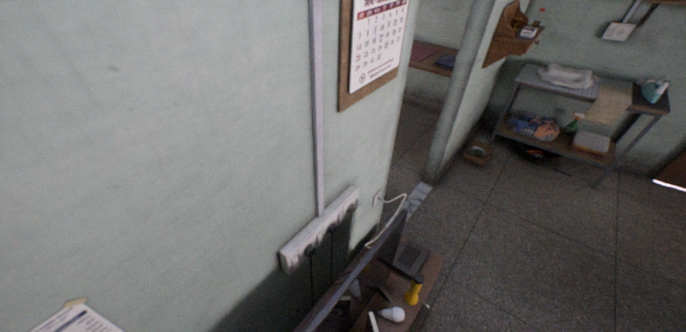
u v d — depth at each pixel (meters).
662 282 1.995
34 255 0.384
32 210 0.362
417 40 3.405
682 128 2.517
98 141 0.384
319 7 0.582
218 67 0.476
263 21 0.507
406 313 1.254
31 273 0.391
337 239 1.255
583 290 1.930
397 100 1.138
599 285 1.961
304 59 0.629
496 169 2.875
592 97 2.343
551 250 2.161
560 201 2.551
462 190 2.639
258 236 0.772
